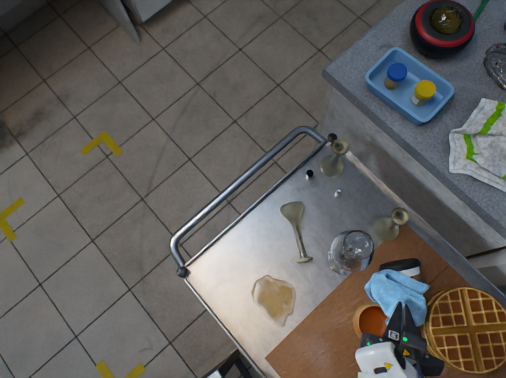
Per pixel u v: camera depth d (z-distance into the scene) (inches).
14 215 75.69
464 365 32.18
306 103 79.34
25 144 80.11
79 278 71.41
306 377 33.89
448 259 36.21
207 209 38.88
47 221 74.96
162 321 68.38
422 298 32.17
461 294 33.89
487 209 35.80
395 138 39.41
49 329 69.02
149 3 79.47
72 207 75.52
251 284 36.52
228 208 73.76
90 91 82.97
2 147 80.19
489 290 35.22
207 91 81.43
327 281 36.22
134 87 82.67
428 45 38.43
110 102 81.92
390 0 85.57
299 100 79.63
